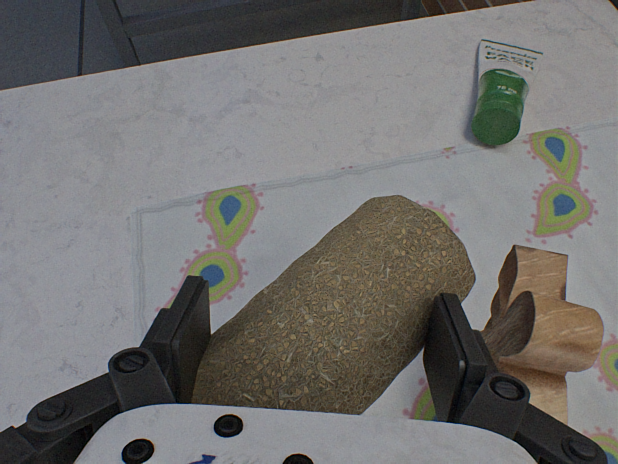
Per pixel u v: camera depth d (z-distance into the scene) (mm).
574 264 365
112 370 126
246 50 501
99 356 340
